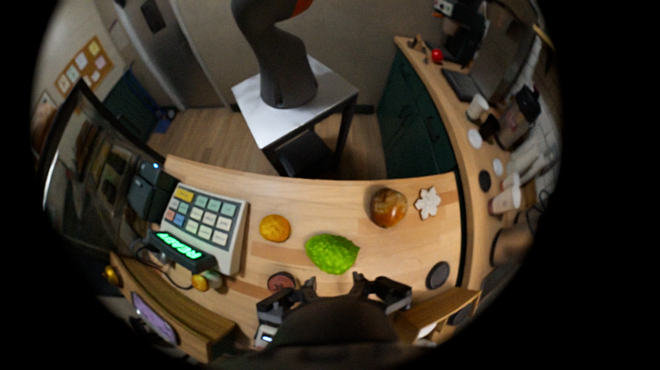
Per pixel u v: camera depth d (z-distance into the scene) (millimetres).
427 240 225
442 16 512
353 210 328
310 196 367
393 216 255
